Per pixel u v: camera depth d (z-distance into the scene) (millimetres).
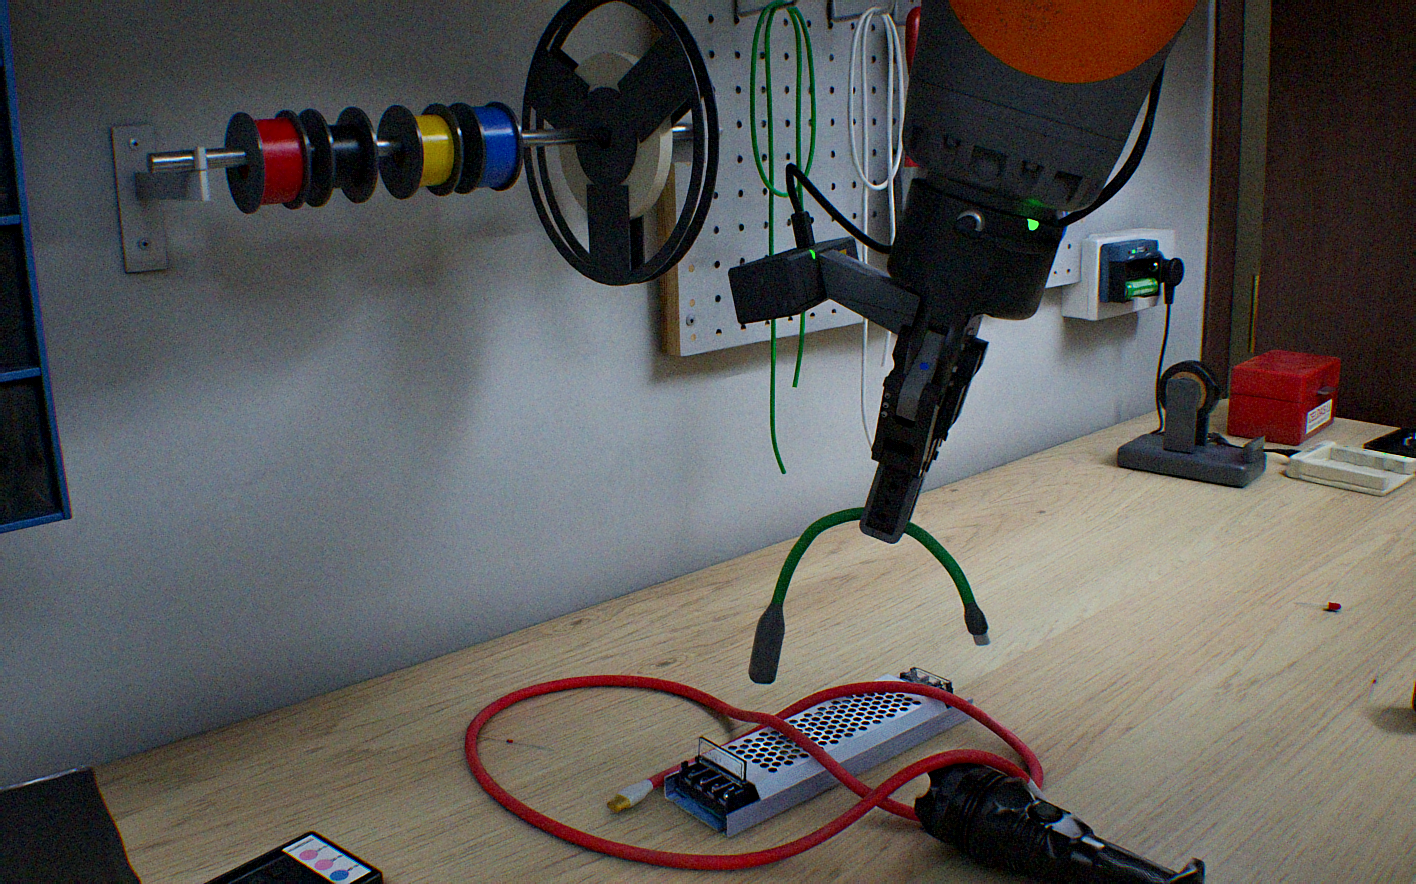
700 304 906
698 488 967
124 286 648
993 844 550
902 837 599
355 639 784
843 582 941
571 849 598
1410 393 1371
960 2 504
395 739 711
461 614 837
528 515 861
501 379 827
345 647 780
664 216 886
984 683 764
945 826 565
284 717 738
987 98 508
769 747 654
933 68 525
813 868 576
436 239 776
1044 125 505
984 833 550
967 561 976
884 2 984
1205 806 609
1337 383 1439
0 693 634
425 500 803
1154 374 1438
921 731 690
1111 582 919
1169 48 515
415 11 737
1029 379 1255
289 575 745
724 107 889
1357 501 1082
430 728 724
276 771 673
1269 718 696
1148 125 586
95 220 631
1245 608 857
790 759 641
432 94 755
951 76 516
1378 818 583
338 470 757
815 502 1062
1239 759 653
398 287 764
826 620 871
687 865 577
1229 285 1525
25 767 649
